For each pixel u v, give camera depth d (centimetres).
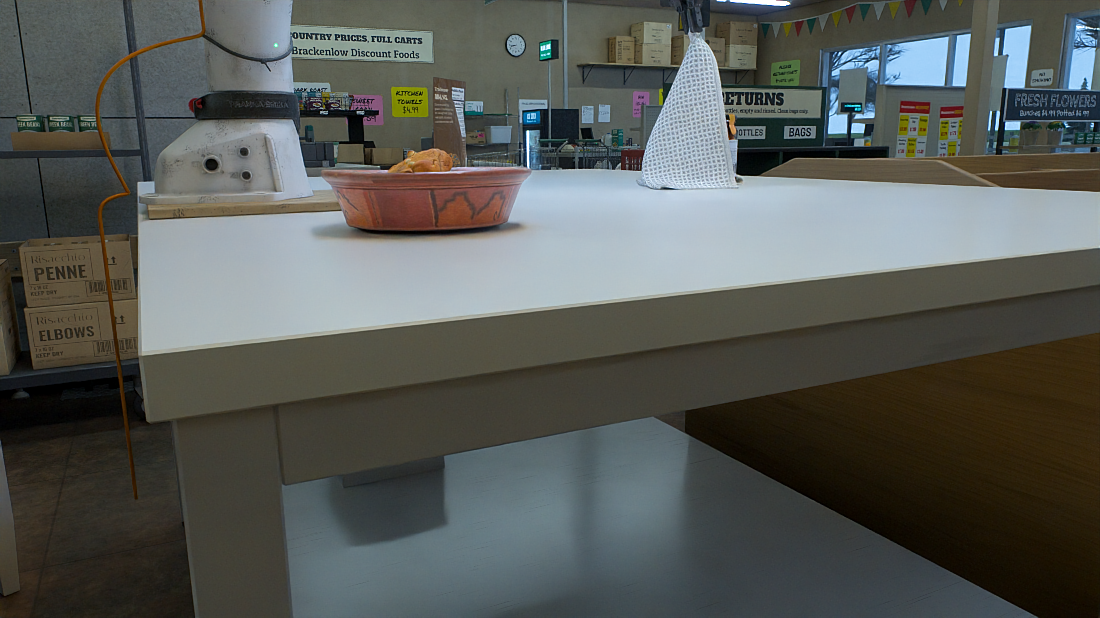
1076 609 146.5
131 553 202.6
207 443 36.1
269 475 37.6
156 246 68.8
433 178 71.3
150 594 183.9
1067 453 145.0
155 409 33.9
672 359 46.8
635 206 104.7
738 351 48.9
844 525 162.8
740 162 430.1
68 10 315.9
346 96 830.8
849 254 58.8
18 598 182.9
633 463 195.5
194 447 35.9
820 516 166.8
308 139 385.6
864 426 187.0
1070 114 568.6
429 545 156.8
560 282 48.6
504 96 1269.6
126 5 267.9
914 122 567.0
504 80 1264.7
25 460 264.0
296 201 103.3
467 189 73.6
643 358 45.9
